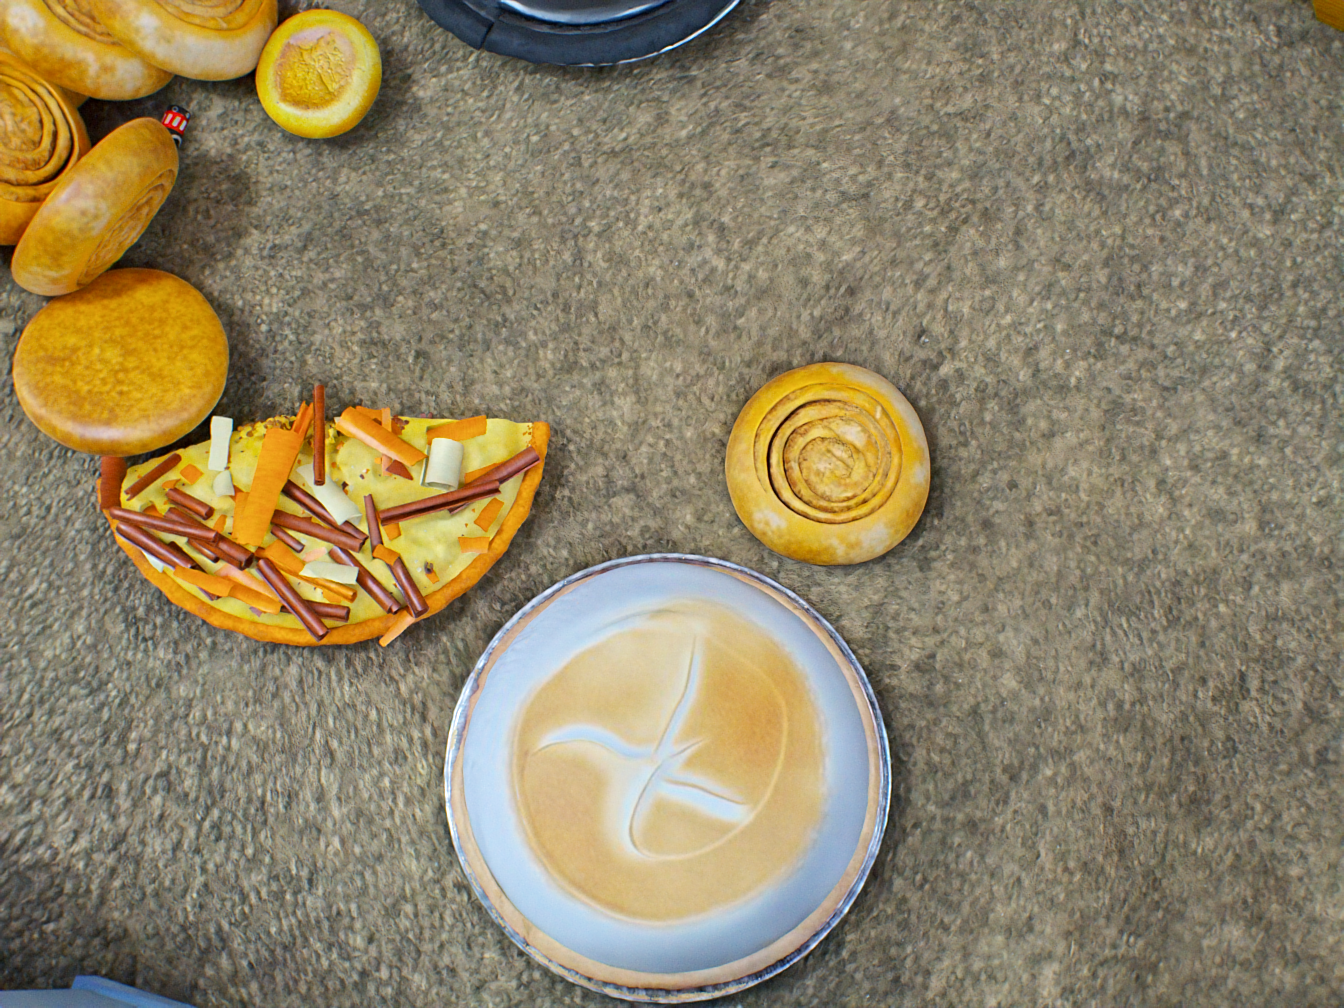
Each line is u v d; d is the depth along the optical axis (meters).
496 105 1.188
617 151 1.182
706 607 1.051
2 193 1.087
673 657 1.036
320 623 1.065
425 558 1.091
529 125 1.185
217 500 1.095
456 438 1.111
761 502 1.099
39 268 1.070
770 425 1.105
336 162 1.178
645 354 1.152
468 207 1.172
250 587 1.076
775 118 1.189
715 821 1.013
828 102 1.192
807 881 1.023
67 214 1.050
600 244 1.168
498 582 1.118
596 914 1.011
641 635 1.042
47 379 1.098
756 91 1.193
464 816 1.050
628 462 1.136
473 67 1.194
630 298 1.160
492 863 1.036
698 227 1.171
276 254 1.164
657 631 1.043
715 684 1.032
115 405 1.089
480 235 1.168
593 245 1.168
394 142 1.182
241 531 1.072
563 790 1.018
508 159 1.180
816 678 1.046
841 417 1.107
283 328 1.153
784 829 1.018
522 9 1.172
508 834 1.023
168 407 1.088
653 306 1.159
